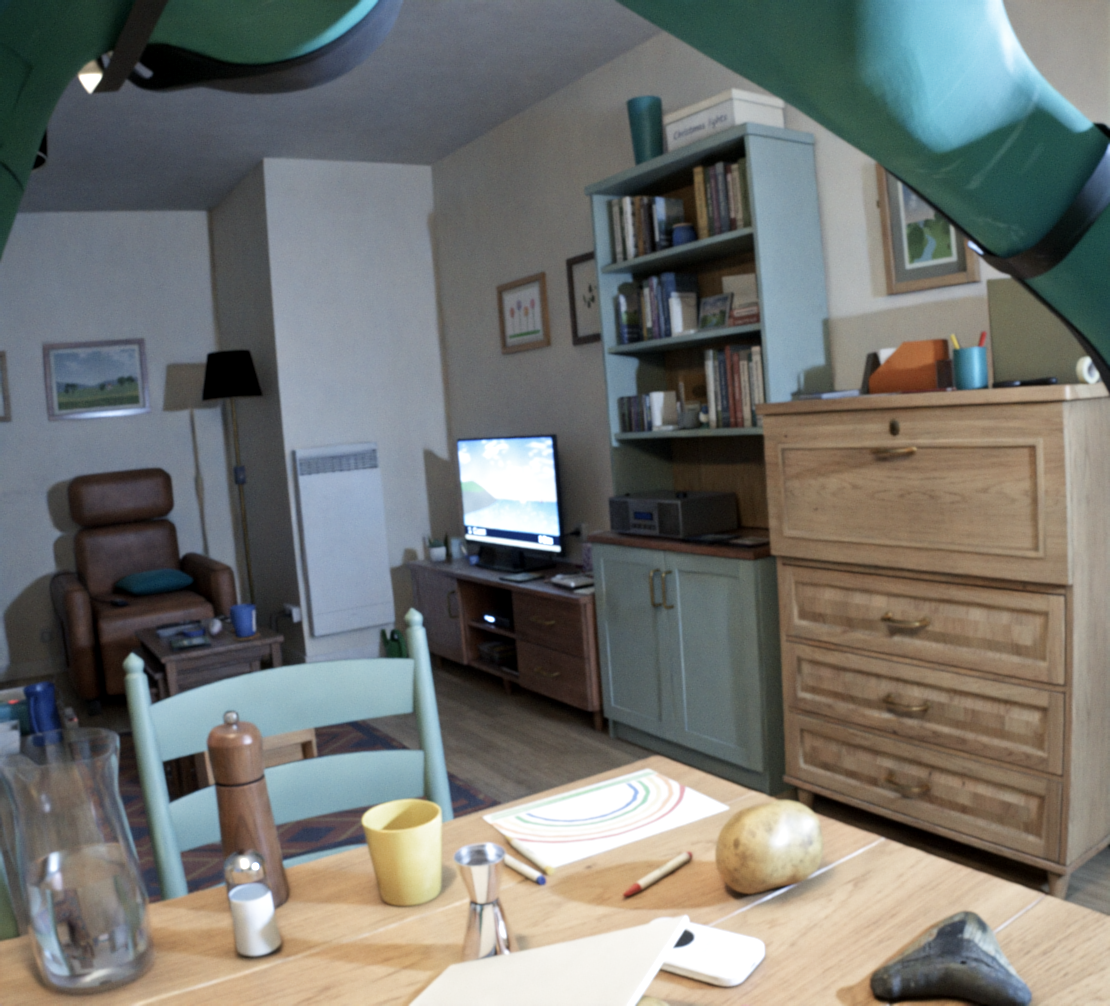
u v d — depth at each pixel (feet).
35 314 15.924
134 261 16.841
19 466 15.872
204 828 3.608
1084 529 6.102
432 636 14.694
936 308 8.278
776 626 8.996
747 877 2.452
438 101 12.776
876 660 7.556
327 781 3.877
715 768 9.767
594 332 12.636
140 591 14.580
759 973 2.156
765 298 8.816
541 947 2.158
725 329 9.318
